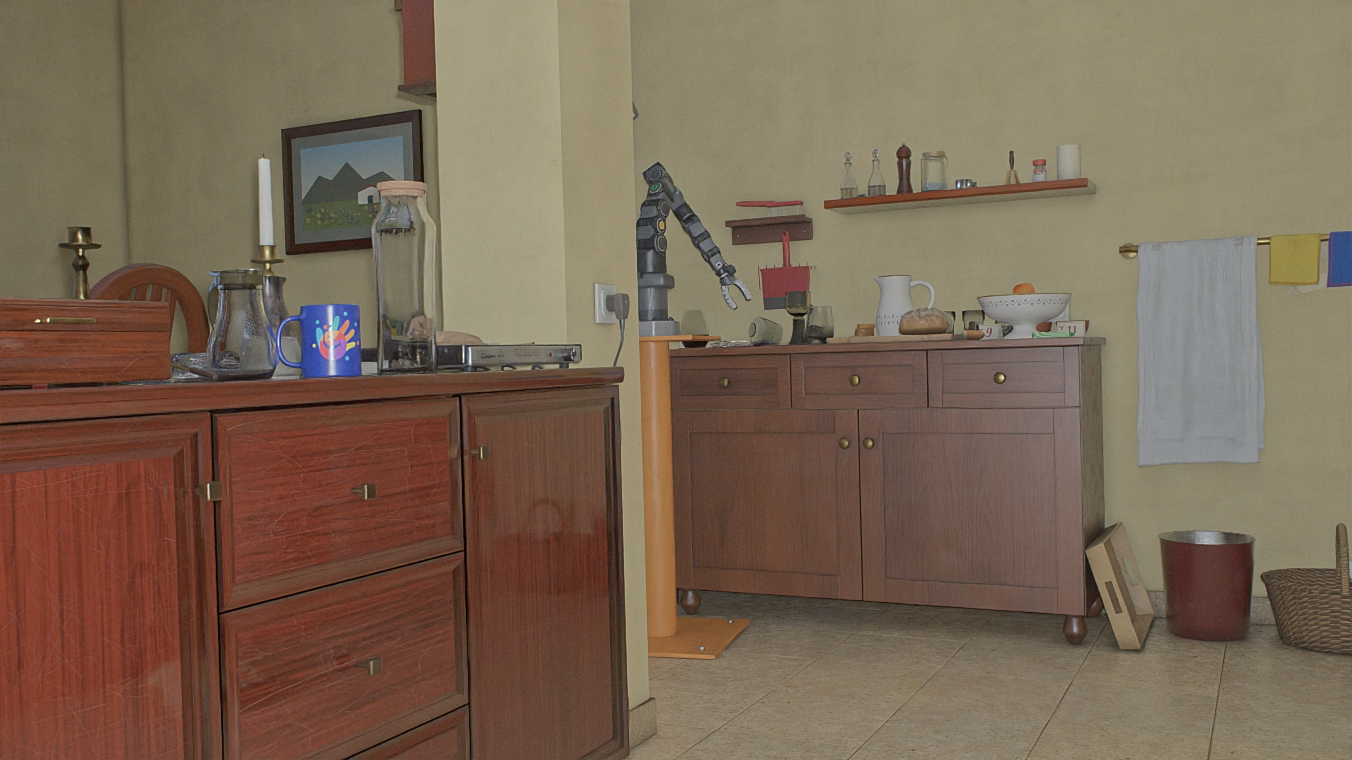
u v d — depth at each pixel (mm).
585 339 2436
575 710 2141
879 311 3853
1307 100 3445
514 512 1981
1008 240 3829
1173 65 3599
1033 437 3354
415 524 1745
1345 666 3053
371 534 1660
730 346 3873
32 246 5194
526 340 2415
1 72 5080
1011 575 3391
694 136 4310
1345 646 3160
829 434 3620
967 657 3244
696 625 3661
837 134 4072
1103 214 3700
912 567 3518
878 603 3972
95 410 1257
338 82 5035
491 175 2441
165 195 5508
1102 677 3012
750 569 3748
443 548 1793
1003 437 3390
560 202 2370
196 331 2369
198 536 1391
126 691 1309
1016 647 3338
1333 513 3445
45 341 1303
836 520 3618
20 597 1200
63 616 1243
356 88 4993
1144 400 3567
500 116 2427
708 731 2666
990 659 3217
